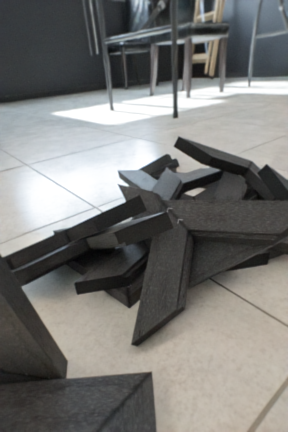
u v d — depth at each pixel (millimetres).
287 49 3277
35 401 229
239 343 285
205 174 522
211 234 309
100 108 1997
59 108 2174
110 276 329
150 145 1003
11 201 645
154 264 307
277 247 377
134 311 331
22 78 2999
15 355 213
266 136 996
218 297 342
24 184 738
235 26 3637
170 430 222
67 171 810
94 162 870
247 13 3483
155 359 276
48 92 3201
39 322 212
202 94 2326
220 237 305
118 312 332
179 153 890
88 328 315
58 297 361
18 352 210
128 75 3768
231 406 234
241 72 3786
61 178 761
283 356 269
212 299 340
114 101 2332
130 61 3713
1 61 2837
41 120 1699
